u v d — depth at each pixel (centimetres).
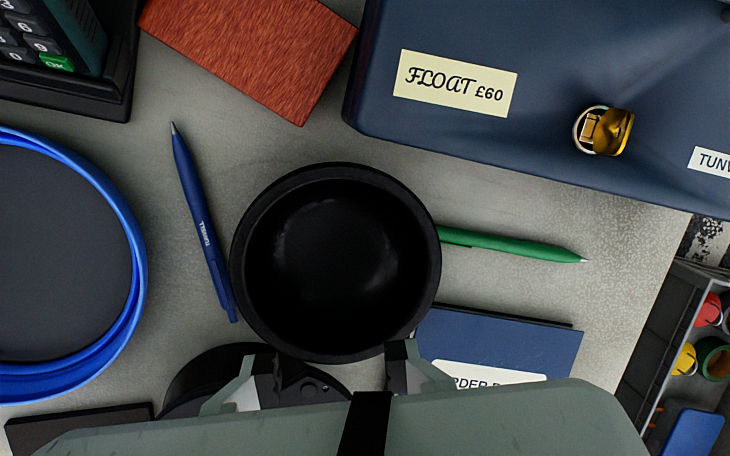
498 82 26.0
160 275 35.7
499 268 38.9
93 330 35.9
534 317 40.4
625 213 39.0
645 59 26.7
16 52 26.0
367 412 17.4
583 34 26.0
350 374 39.7
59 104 30.9
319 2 30.0
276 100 31.1
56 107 31.0
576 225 38.8
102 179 30.9
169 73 32.3
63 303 34.9
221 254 35.2
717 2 26.4
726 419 135.0
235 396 20.7
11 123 31.9
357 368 39.6
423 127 26.2
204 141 33.7
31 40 24.5
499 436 16.4
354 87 28.8
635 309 41.4
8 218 32.9
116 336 35.5
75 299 35.0
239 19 29.7
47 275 34.2
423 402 18.0
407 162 35.8
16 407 36.9
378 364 39.8
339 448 15.5
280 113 31.4
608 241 39.5
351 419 17.0
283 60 30.6
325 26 30.4
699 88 27.5
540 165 27.5
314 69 30.9
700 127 28.1
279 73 30.8
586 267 39.8
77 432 18.1
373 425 16.6
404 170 35.9
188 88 32.7
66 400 37.3
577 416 16.9
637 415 113.3
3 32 24.2
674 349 108.5
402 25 24.7
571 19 25.7
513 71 26.0
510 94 26.3
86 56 26.4
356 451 15.3
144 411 37.5
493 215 37.7
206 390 31.4
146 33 31.6
